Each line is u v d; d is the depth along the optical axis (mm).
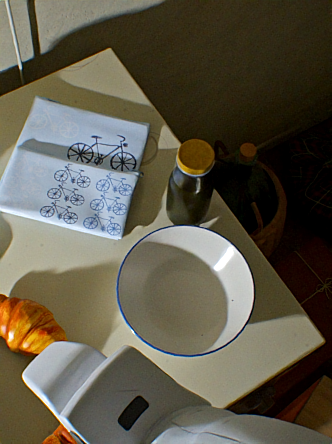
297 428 314
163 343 771
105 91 971
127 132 928
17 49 991
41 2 975
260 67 1526
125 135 925
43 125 924
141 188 900
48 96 961
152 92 1351
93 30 1091
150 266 831
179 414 387
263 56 1491
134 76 1267
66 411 387
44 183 880
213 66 1403
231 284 821
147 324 793
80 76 981
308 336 817
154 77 1310
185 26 1228
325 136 1831
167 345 770
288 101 1773
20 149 896
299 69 1651
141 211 884
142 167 915
